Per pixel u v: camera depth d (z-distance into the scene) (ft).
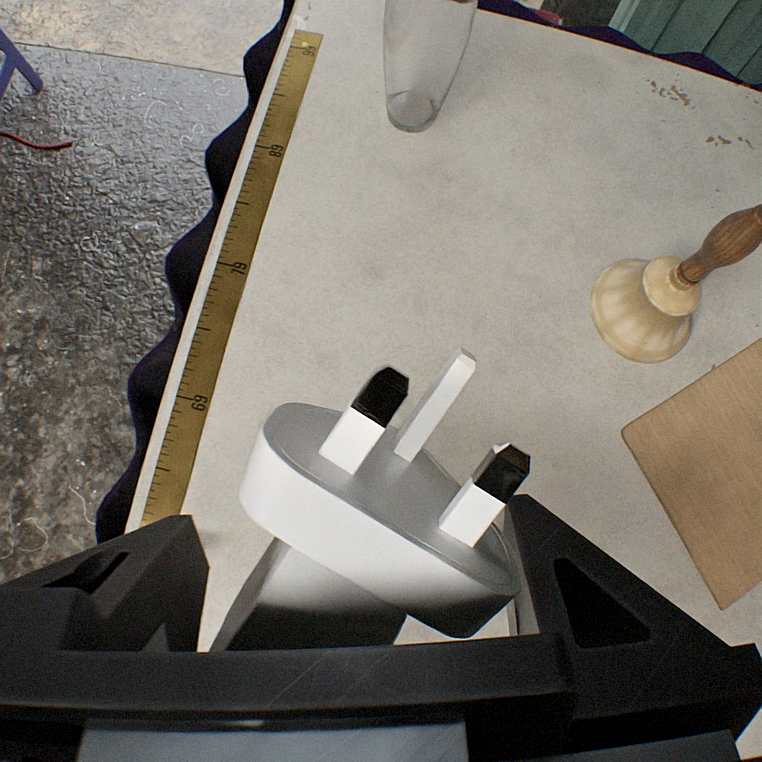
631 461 1.493
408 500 0.351
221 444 1.452
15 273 4.256
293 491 0.306
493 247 1.602
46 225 4.351
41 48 4.710
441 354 1.529
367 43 1.732
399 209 1.612
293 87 1.679
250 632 0.325
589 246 1.619
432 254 1.588
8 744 0.233
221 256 1.554
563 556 0.354
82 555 0.341
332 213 1.600
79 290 4.252
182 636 0.363
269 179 1.609
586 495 1.468
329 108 1.673
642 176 1.679
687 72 1.780
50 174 4.447
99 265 4.301
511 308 1.566
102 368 4.135
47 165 4.463
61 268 4.282
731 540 1.444
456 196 1.630
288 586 0.318
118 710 0.211
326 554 0.313
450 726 0.208
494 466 0.332
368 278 1.564
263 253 1.565
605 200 1.654
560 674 0.211
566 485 1.471
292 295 1.544
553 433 1.499
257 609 0.321
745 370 1.546
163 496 1.413
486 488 0.335
